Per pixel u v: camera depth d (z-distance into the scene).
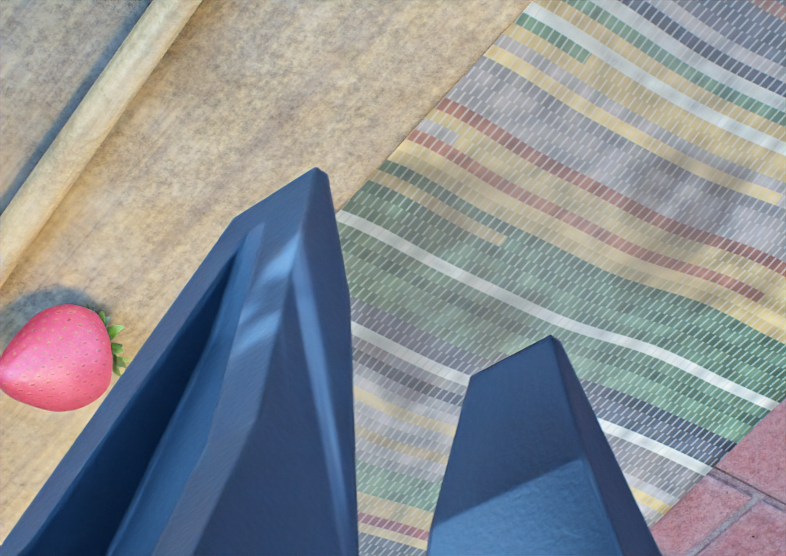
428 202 1.475
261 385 0.136
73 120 0.401
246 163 0.424
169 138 0.416
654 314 1.594
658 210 1.522
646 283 1.570
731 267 1.575
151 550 0.145
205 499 0.124
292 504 0.129
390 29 0.408
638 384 1.643
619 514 0.169
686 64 1.433
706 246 1.556
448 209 1.483
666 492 1.737
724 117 1.472
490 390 0.184
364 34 0.407
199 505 0.124
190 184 0.425
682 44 1.421
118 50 0.393
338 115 0.420
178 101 0.410
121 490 0.151
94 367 0.426
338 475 0.136
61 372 0.422
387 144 0.427
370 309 1.535
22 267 0.431
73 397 0.427
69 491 0.147
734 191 1.523
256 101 0.414
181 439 0.153
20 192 0.411
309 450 0.135
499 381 0.184
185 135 0.416
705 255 1.562
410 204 1.473
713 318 1.608
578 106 1.441
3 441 0.465
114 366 0.439
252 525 0.123
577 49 1.407
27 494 0.478
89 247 0.431
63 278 0.436
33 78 0.400
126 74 0.392
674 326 1.607
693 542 1.803
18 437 0.465
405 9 0.405
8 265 0.418
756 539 1.818
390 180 1.454
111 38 0.397
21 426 0.463
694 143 1.484
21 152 0.411
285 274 0.149
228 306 0.160
